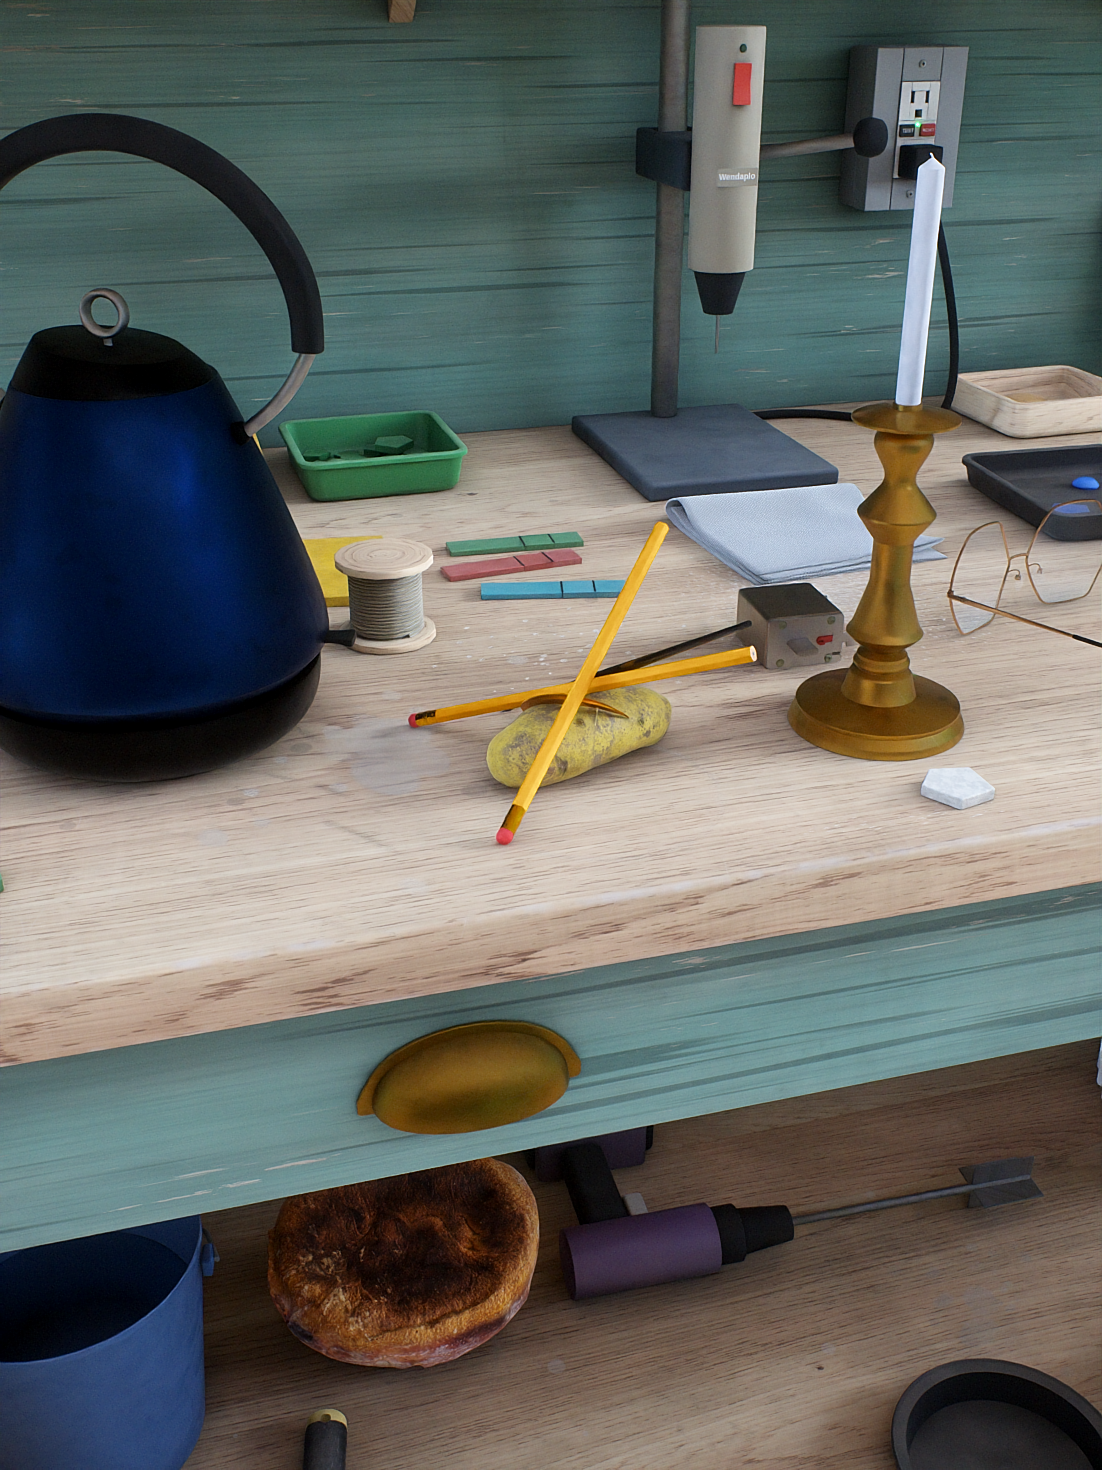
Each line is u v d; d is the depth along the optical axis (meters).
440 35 1.135
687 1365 1.306
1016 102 1.280
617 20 1.165
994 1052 0.781
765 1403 1.271
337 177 1.158
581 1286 1.340
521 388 1.269
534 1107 0.680
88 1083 0.640
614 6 1.160
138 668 0.678
